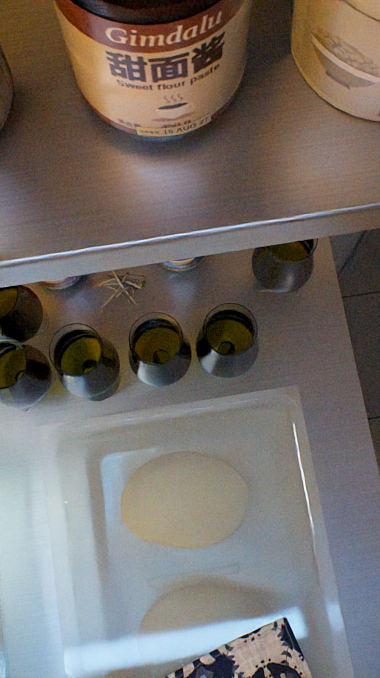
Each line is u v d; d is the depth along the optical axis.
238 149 0.325
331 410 0.797
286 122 0.327
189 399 0.804
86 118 0.330
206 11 0.244
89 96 0.309
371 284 1.711
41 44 0.340
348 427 0.792
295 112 0.328
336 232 0.340
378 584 0.755
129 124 0.310
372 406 1.646
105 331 0.824
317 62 0.306
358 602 0.751
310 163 0.322
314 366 0.809
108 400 0.806
